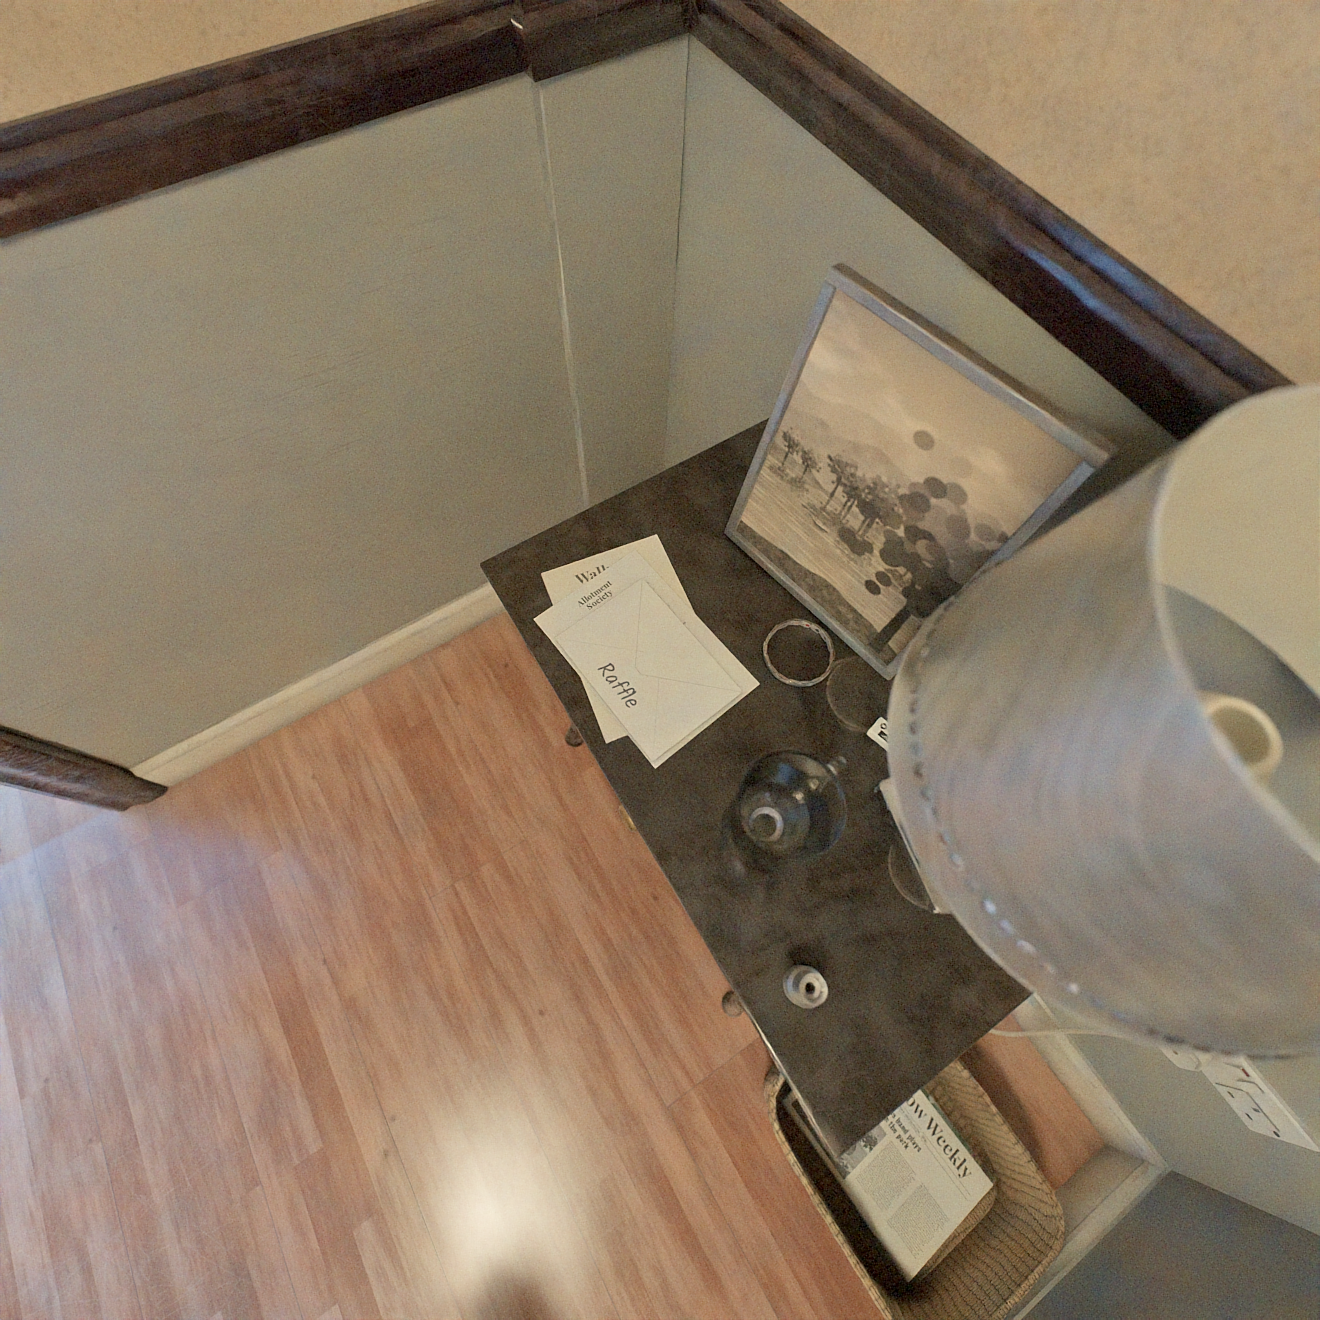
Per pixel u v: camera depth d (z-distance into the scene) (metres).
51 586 0.805
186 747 1.194
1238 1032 0.276
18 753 0.964
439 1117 1.053
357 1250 0.985
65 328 0.605
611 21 0.611
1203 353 0.414
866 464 0.557
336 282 0.703
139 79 0.504
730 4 0.594
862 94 0.530
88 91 0.495
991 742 0.306
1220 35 0.347
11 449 0.661
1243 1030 0.271
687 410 1.101
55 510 0.734
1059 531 0.323
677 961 1.148
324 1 0.526
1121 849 0.251
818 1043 0.537
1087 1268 0.885
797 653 0.679
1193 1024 0.288
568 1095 1.067
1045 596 0.290
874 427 0.533
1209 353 0.411
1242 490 0.348
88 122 0.500
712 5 0.609
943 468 0.507
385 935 1.161
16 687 0.898
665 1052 1.092
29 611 0.816
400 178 0.657
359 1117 1.052
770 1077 1.034
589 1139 1.043
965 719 0.326
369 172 0.638
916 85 0.500
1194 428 0.439
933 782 0.351
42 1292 0.962
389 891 1.190
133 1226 0.994
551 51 0.606
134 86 0.504
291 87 0.543
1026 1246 0.918
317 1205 1.006
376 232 0.685
